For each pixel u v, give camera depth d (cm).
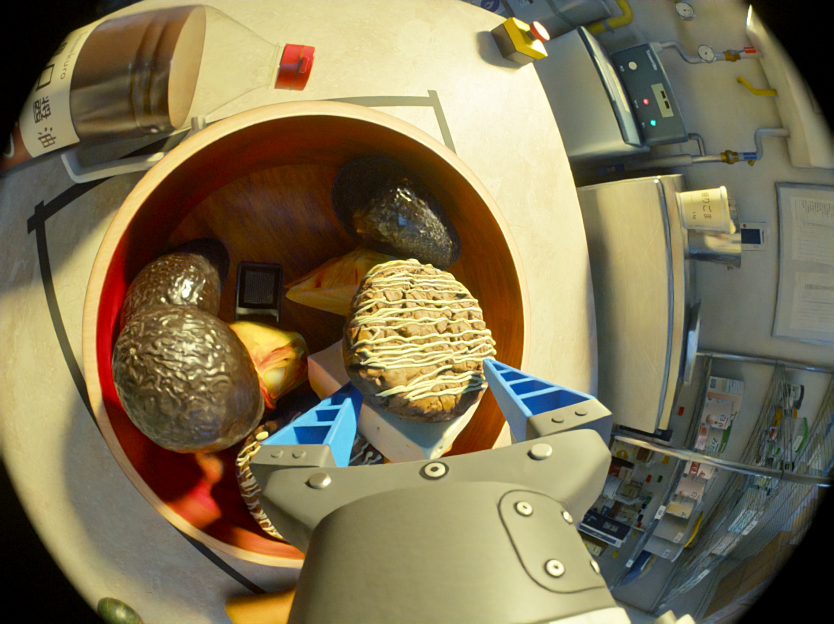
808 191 22.4
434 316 16.4
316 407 12.4
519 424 10.1
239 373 8.9
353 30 22.2
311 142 16.3
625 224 48.2
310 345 22.7
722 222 34.9
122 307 9.6
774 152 30.2
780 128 22.2
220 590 16.8
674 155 61.2
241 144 12.6
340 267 18.8
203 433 7.3
